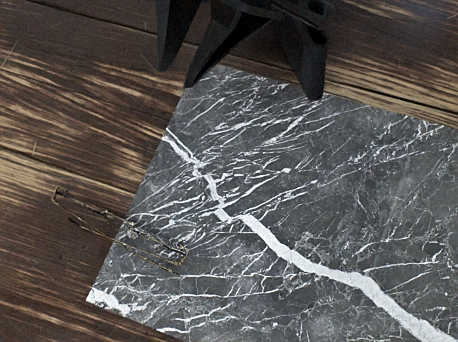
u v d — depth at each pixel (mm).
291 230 459
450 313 419
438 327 416
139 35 560
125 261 465
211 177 486
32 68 559
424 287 429
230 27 349
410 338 415
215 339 431
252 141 495
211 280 450
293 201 469
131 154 507
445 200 454
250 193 476
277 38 539
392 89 503
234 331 432
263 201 472
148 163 501
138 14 571
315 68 452
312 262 446
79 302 458
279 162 484
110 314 452
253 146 493
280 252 453
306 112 501
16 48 571
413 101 498
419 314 421
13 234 490
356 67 517
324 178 474
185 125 510
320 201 466
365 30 532
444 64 507
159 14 378
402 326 419
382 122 488
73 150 516
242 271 450
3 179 513
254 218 467
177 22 387
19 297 466
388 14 536
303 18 338
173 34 389
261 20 380
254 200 473
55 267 473
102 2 583
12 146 525
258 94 514
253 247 457
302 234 457
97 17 577
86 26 572
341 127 491
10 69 561
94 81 544
